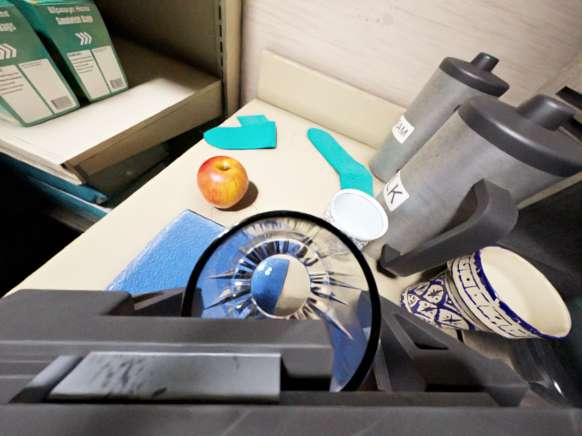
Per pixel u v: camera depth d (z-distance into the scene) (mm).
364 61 387
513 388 57
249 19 399
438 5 307
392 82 397
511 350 192
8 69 210
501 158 143
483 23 306
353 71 405
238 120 412
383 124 440
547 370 181
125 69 371
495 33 309
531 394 114
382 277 275
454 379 57
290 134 433
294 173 359
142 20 416
